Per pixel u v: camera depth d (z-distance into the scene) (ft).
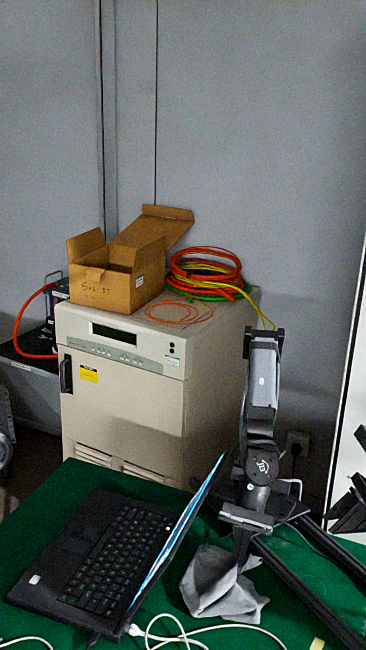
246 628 3.691
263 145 6.907
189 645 3.573
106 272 6.326
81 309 6.507
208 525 4.488
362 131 6.444
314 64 6.407
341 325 7.274
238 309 6.870
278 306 7.514
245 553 4.247
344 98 6.404
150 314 6.446
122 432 6.720
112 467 6.985
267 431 3.957
